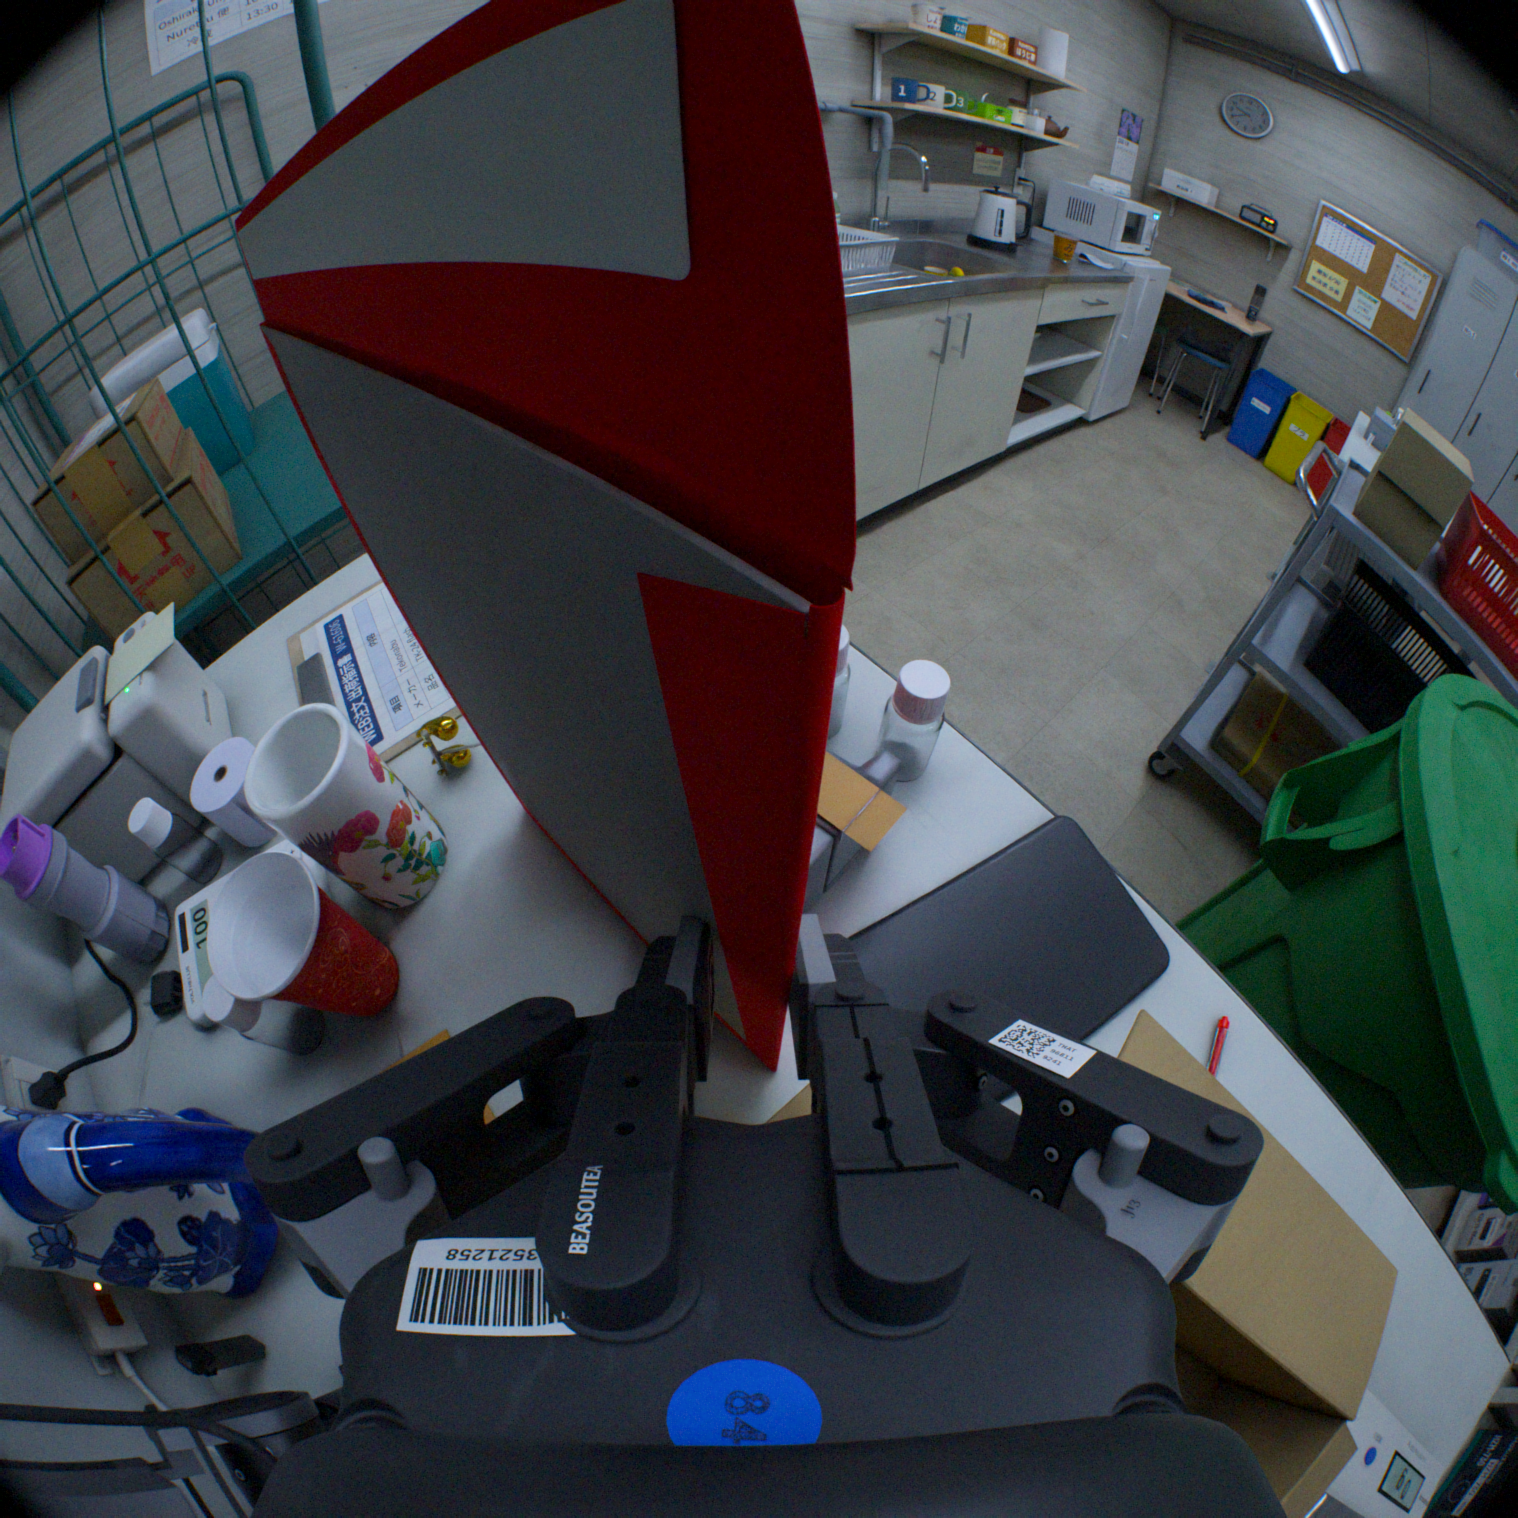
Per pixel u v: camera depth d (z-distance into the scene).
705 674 0.053
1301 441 2.059
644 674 0.064
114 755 0.312
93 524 0.369
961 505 1.927
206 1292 0.213
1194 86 1.126
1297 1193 0.177
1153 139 1.579
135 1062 0.290
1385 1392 0.131
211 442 0.622
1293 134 0.965
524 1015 0.095
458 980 0.340
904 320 1.221
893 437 1.537
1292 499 2.187
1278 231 1.502
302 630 0.496
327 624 0.496
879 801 0.300
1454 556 0.580
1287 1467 0.088
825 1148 0.067
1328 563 1.123
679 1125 0.066
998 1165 0.083
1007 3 0.768
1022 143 1.381
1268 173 1.273
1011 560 1.782
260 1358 0.194
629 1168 0.054
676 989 0.106
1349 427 1.925
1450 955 0.310
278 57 0.281
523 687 0.121
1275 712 1.216
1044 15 0.826
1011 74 1.077
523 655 0.102
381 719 0.435
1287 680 0.928
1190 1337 0.182
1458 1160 0.276
